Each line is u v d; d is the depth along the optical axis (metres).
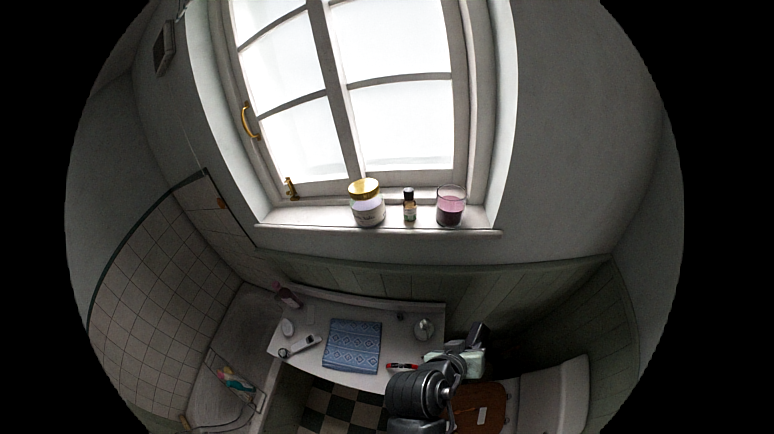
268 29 0.226
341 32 0.268
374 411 0.776
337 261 0.556
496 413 0.379
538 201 0.281
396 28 0.248
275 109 0.382
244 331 1.026
